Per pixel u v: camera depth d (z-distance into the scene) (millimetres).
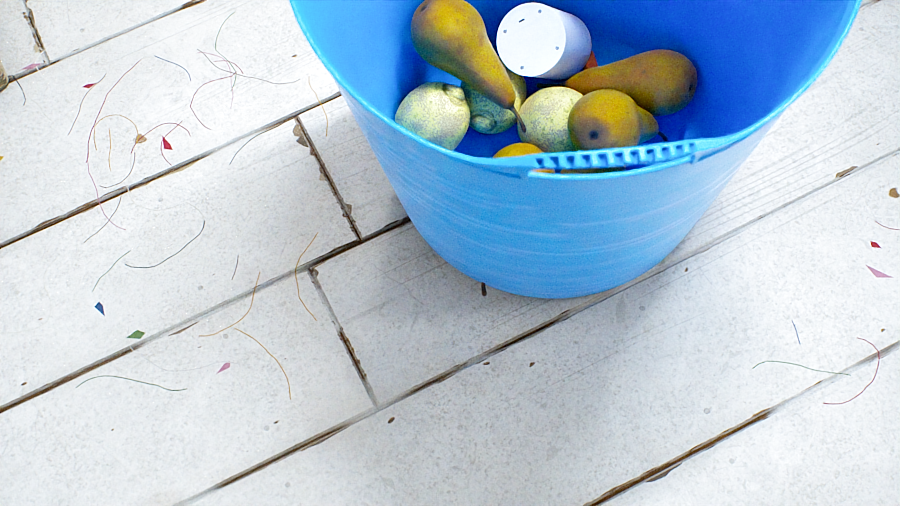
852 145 1168
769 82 966
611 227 863
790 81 888
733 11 1038
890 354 1073
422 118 1104
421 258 1138
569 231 864
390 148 834
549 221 840
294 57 1246
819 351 1078
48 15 1285
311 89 1228
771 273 1113
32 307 1135
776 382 1067
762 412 1056
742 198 1149
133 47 1262
